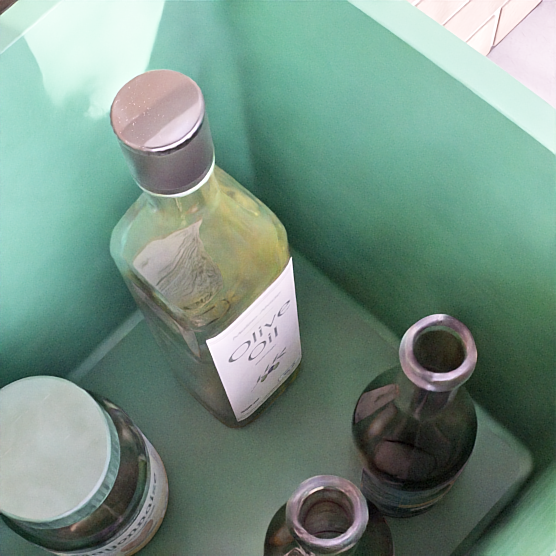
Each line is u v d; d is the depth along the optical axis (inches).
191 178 13.26
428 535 21.52
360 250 21.23
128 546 20.28
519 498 20.51
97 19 15.80
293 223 23.04
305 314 23.59
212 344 16.68
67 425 17.57
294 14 16.07
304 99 18.07
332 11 15.14
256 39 17.73
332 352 23.22
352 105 16.89
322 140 18.76
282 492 22.03
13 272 18.66
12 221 17.59
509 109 13.74
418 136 16.00
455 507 21.72
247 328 17.31
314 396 22.84
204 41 18.54
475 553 19.41
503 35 40.19
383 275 21.27
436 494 19.02
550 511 14.55
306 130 18.96
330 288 23.78
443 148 15.68
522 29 40.70
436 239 18.18
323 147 18.95
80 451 17.38
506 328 18.61
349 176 19.02
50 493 17.11
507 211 15.58
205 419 22.74
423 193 17.28
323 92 17.33
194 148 12.71
